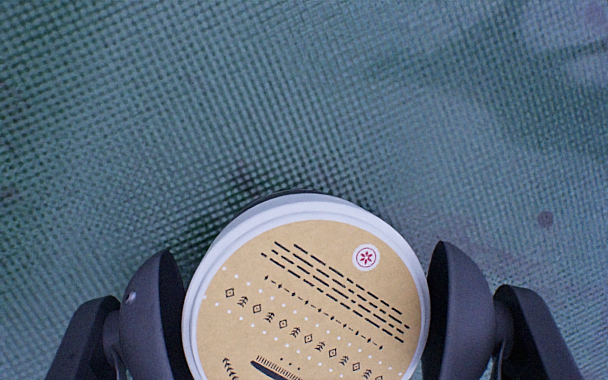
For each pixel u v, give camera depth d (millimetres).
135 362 61
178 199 99
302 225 69
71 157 93
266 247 69
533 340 57
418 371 118
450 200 110
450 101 105
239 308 70
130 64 91
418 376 118
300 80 98
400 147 105
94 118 92
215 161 98
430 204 109
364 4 97
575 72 108
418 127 105
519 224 114
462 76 104
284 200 76
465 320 59
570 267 120
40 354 100
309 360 74
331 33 97
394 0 98
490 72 105
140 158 95
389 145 104
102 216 96
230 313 70
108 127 93
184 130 96
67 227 96
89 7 88
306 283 71
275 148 100
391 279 74
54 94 90
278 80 97
